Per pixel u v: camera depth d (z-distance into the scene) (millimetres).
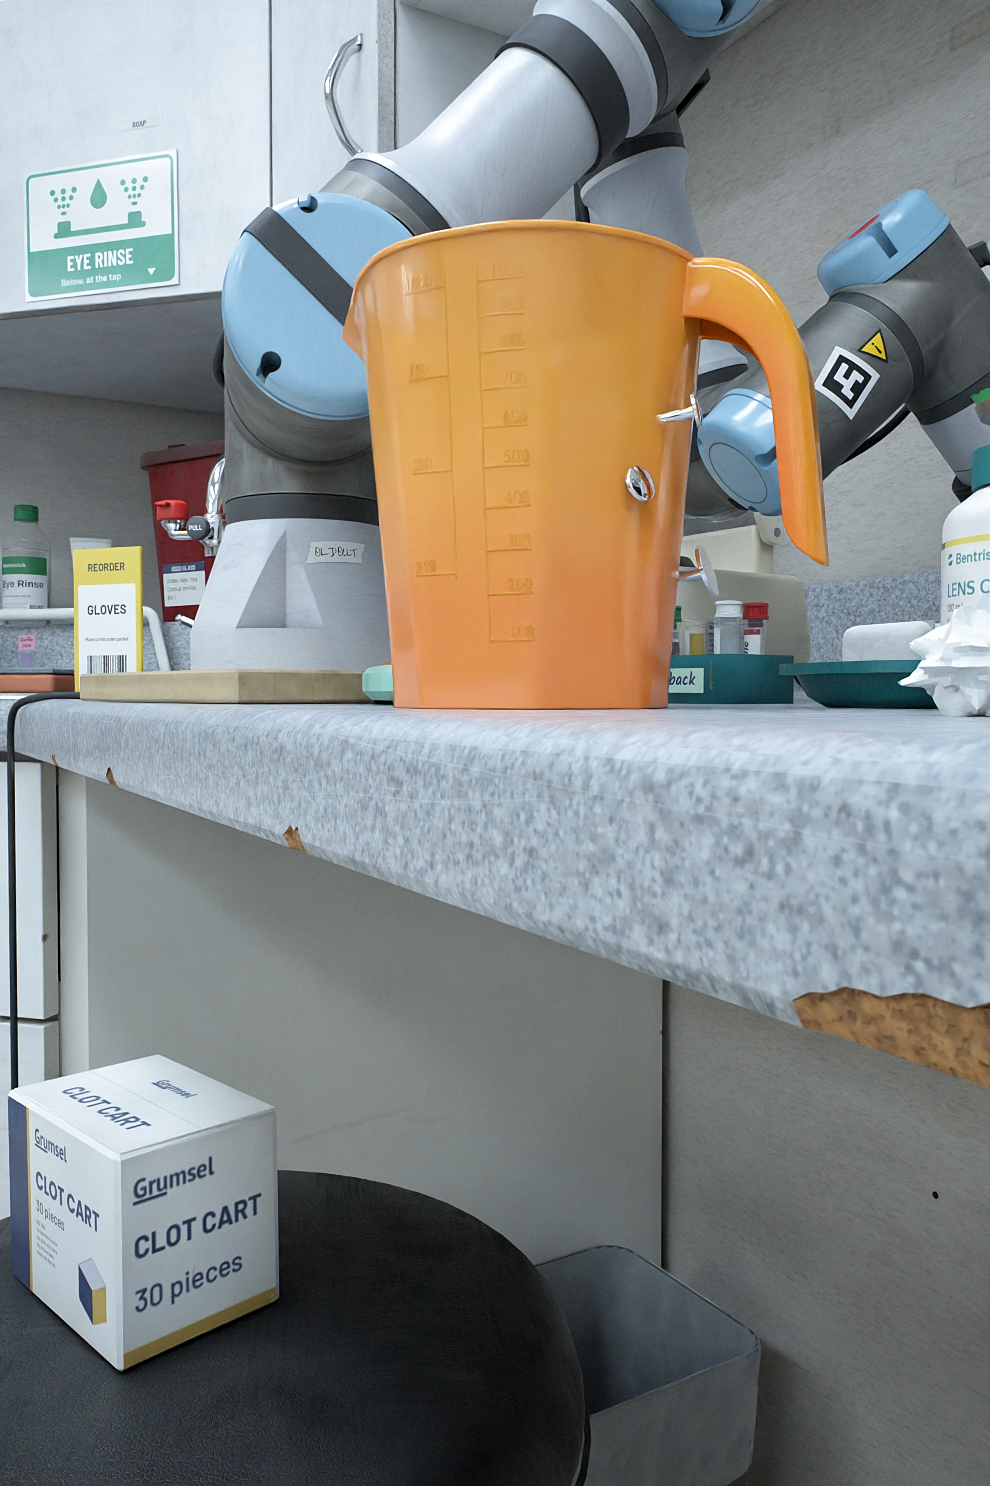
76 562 846
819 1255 1021
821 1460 1022
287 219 468
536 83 513
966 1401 887
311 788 307
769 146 1056
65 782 915
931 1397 916
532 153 515
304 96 1187
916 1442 930
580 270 341
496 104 511
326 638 586
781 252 1045
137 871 931
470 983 1083
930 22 899
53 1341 525
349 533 608
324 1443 455
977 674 248
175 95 1309
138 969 933
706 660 560
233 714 385
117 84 1328
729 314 359
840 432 543
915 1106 926
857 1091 980
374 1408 477
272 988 989
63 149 1349
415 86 1043
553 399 343
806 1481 1039
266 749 340
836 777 146
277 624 598
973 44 865
